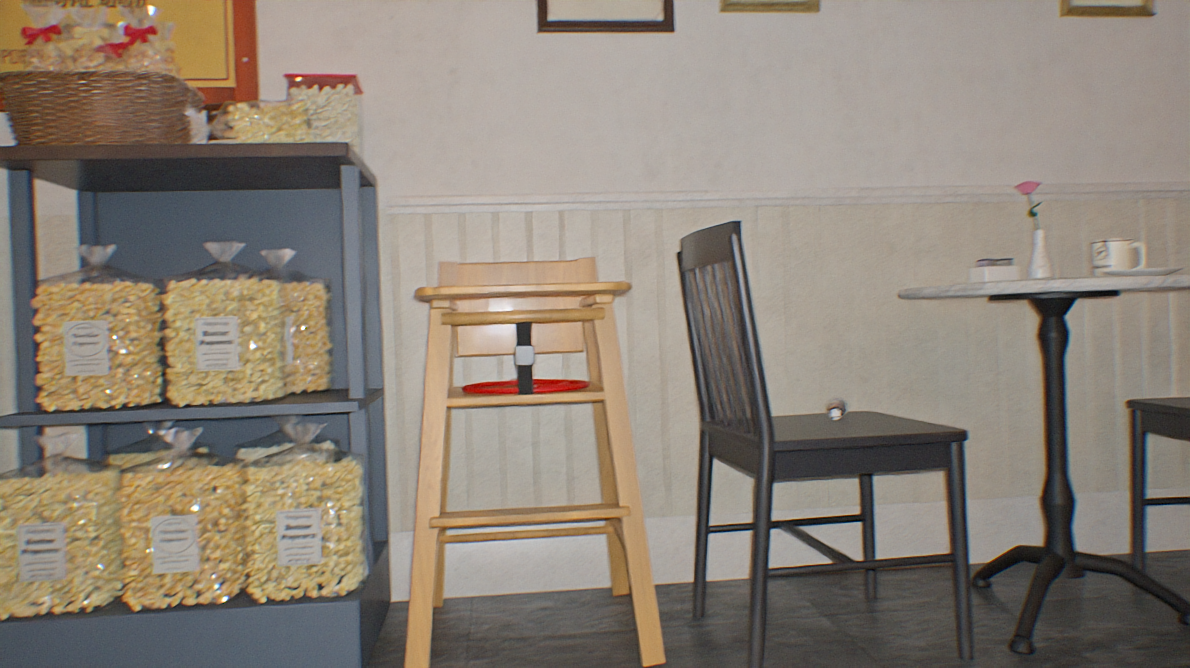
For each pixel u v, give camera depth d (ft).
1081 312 8.068
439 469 5.819
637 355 7.644
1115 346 8.114
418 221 7.442
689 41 7.672
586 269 7.051
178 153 5.845
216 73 7.220
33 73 5.779
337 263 7.327
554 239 7.562
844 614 6.702
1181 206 8.164
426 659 5.680
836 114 7.814
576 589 7.549
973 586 7.270
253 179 6.757
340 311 7.332
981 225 7.962
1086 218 8.075
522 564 7.507
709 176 7.699
